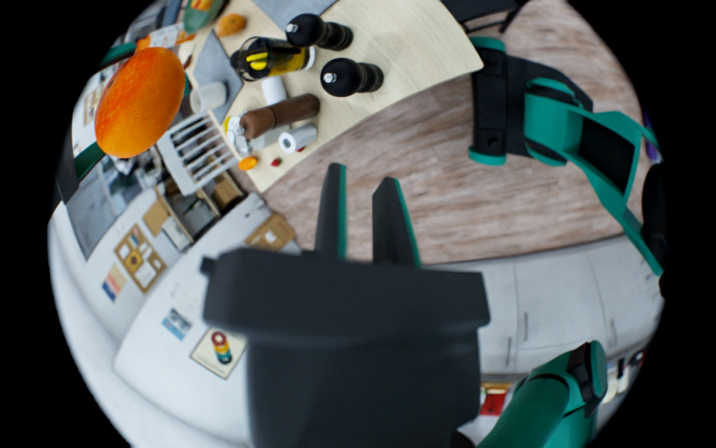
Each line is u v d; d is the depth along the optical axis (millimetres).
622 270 319
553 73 272
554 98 160
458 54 170
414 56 201
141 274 1168
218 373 1240
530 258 1016
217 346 1340
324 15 178
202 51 254
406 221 88
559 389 60
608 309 319
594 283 488
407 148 1013
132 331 662
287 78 297
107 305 637
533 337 618
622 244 376
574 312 513
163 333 941
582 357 63
